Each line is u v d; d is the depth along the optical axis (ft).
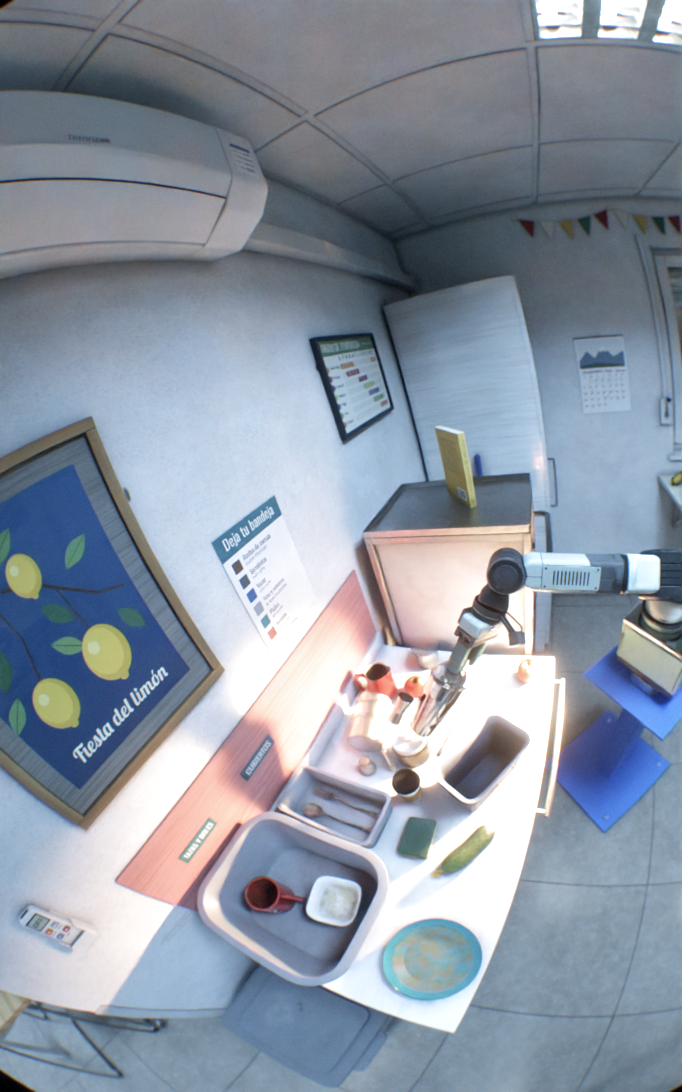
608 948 1.483
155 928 1.164
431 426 5.160
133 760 1.431
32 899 0.641
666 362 4.203
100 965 0.689
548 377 5.503
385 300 4.671
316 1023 0.979
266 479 2.566
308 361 3.023
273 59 0.755
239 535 2.318
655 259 3.425
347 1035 0.851
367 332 4.097
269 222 2.451
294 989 1.323
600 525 6.408
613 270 3.849
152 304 1.636
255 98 1.129
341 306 3.557
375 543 3.369
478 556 3.004
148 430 1.722
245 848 1.863
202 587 2.046
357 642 3.599
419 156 2.400
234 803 2.020
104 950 0.787
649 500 5.605
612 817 3.106
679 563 1.505
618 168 2.078
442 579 3.307
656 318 3.878
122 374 1.544
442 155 2.389
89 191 0.741
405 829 2.010
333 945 1.321
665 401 4.499
